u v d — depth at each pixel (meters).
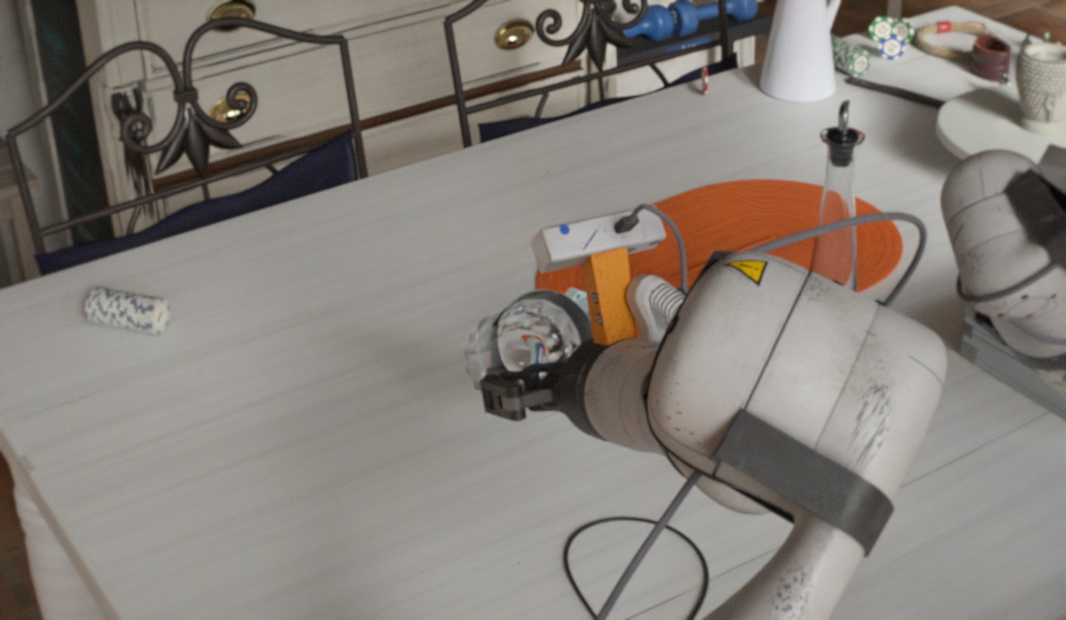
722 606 0.630
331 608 1.319
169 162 1.991
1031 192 0.963
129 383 1.624
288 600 1.329
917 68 2.282
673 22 3.665
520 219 1.909
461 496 1.447
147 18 2.473
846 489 0.600
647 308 1.098
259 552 1.385
